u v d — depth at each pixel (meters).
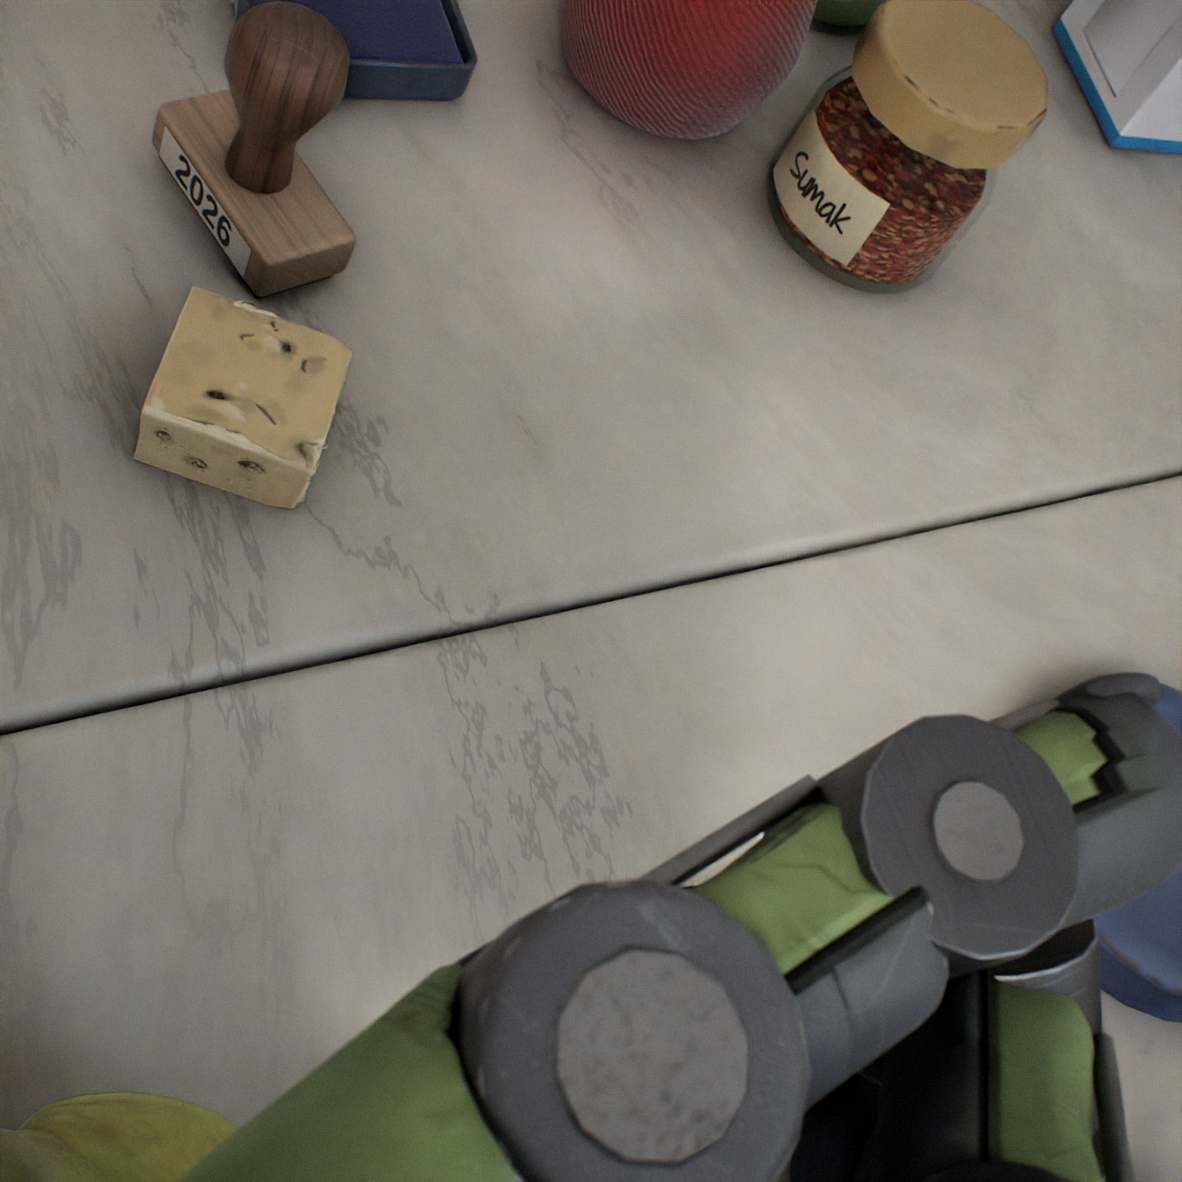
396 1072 0.102
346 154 0.442
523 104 0.476
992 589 0.446
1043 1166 0.114
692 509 0.423
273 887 0.335
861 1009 0.115
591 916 0.107
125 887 0.324
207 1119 0.268
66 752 0.333
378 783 0.354
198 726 0.346
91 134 0.415
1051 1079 0.127
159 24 0.442
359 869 0.343
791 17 0.454
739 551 0.422
